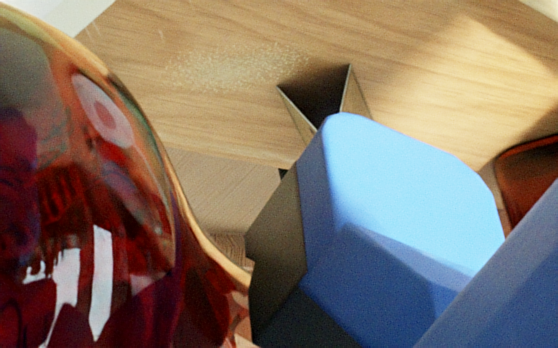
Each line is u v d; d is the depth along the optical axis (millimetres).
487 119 802
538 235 83
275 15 672
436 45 724
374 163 138
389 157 140
